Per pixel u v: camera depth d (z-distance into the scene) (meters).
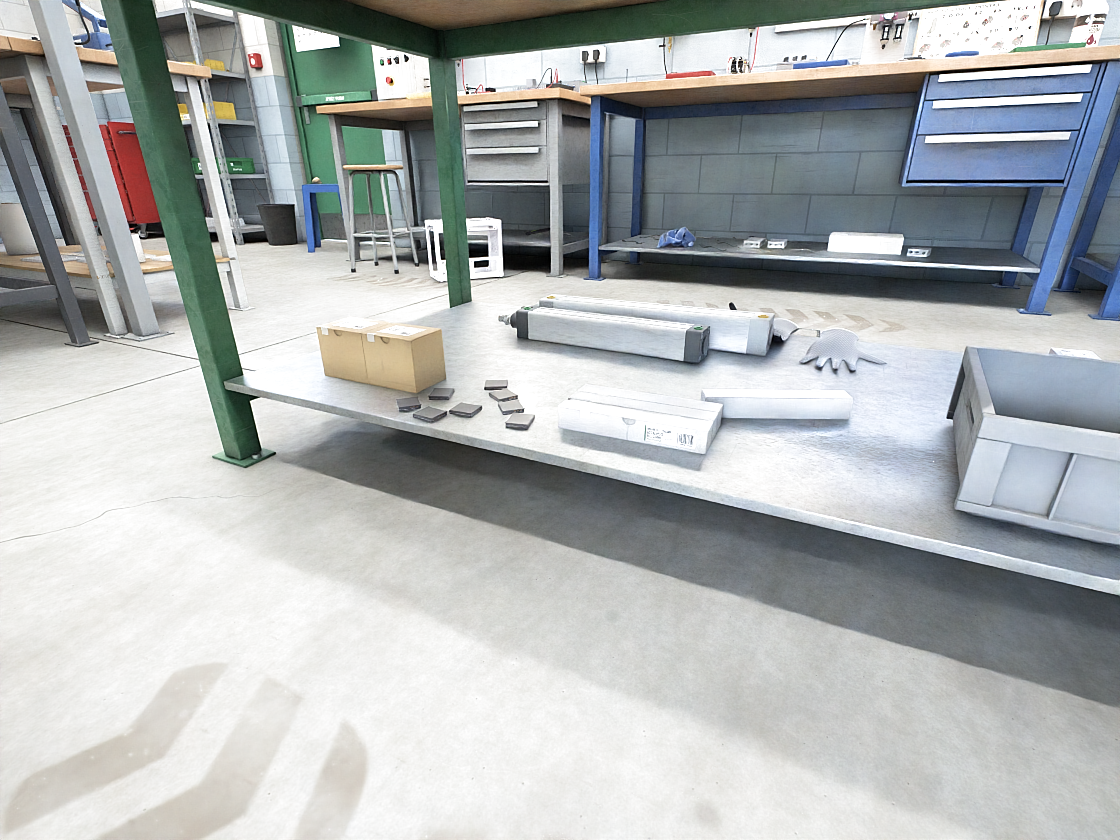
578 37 1.279
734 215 3.238
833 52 2.774
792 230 3.134
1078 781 0.533
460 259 1.631
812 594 0.770
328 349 1.058
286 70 4.415
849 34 2.722
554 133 2.823
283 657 0.677
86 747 0.572
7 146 1.678
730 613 0.738
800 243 2.982
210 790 0.531
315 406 0.969
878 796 0.521
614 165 3.437
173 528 0.925
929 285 2.798
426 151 3.977
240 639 0.703
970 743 0.569
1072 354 1.008
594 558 0.845
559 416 0.852
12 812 0.514
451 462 1.128
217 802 0.521
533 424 0.872
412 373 0.985
